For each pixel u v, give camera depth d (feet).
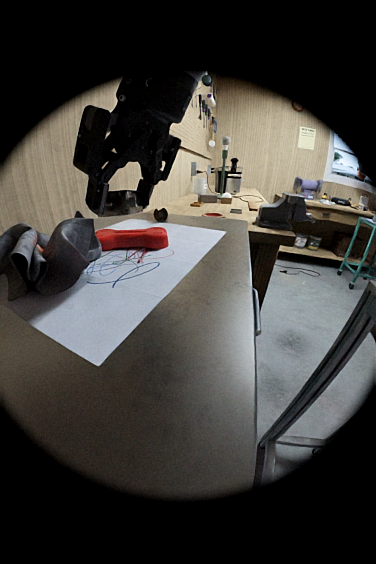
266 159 7.854
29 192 1.195
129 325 0.611
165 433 0.353
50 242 0.884
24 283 0.749
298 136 6.986
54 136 1.249
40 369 0.459
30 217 1.249
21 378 0.429
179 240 1.331
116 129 0.531
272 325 5.027
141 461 0.307
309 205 6.857
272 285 6.780
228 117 7.381
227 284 0.838
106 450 0.319
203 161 6.617
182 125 3.698
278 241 2.146
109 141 0.596
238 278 0.885
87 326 0.602
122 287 0.803
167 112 0.519
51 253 0.844
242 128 7.471
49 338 0.552
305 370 3.820
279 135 7.202
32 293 0.753
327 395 3.294
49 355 0.499
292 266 8.174
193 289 0.800
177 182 4.266
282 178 8.058
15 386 0.408
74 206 1.634
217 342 0.558
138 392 0.426
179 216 1.994
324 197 7.570
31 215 1.254
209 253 1.139
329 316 5.316
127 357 0.508
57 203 1.452
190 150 4.725
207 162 7.382
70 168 1.492
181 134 3.744
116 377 0.456
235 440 0.340
